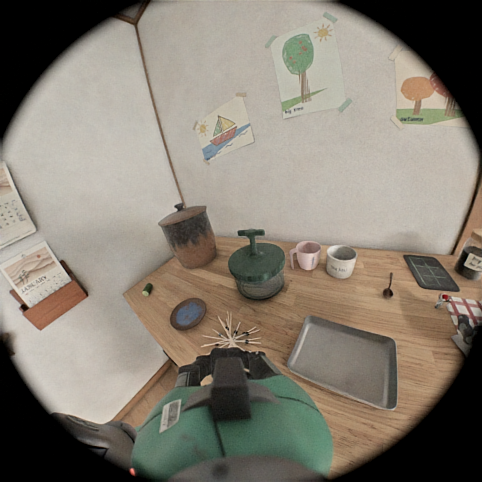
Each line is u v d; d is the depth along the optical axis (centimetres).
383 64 19.5
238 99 47.1
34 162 30.4
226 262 64.7
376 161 34.6
